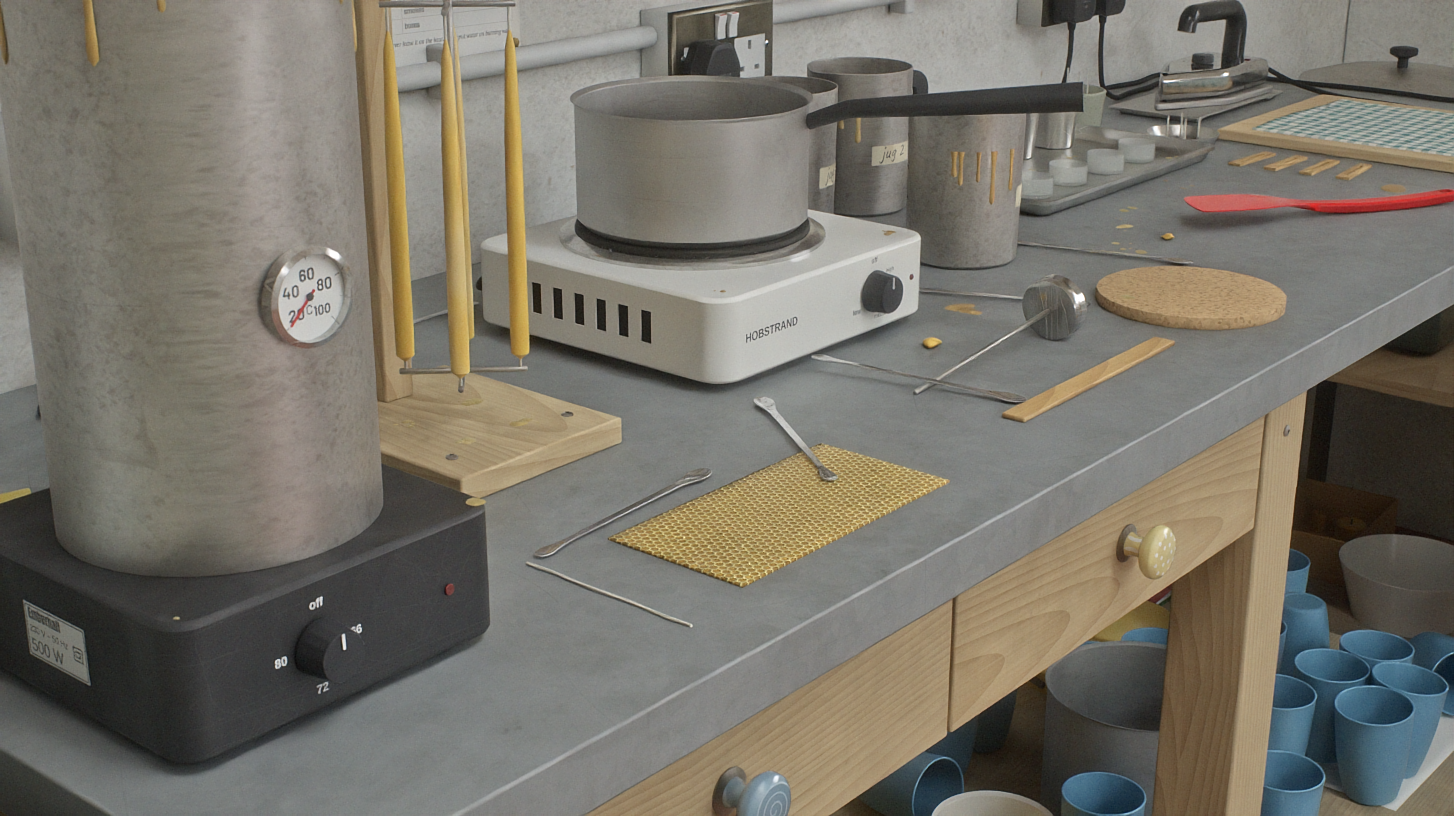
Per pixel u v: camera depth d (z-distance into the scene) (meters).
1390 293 1.578
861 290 1.427
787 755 1.072
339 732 0.890
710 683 0.946
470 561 0.951
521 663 0.956
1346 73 2.657
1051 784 2.070
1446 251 1.704
